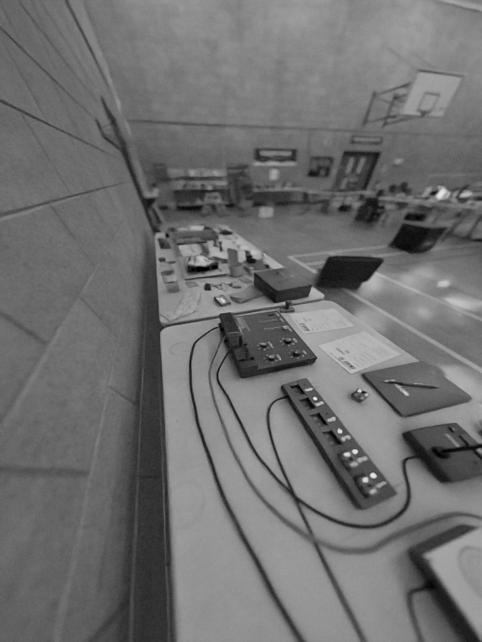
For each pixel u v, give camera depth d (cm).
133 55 504.7
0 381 26.5
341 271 209.8
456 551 28.6
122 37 482.1
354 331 74.4
